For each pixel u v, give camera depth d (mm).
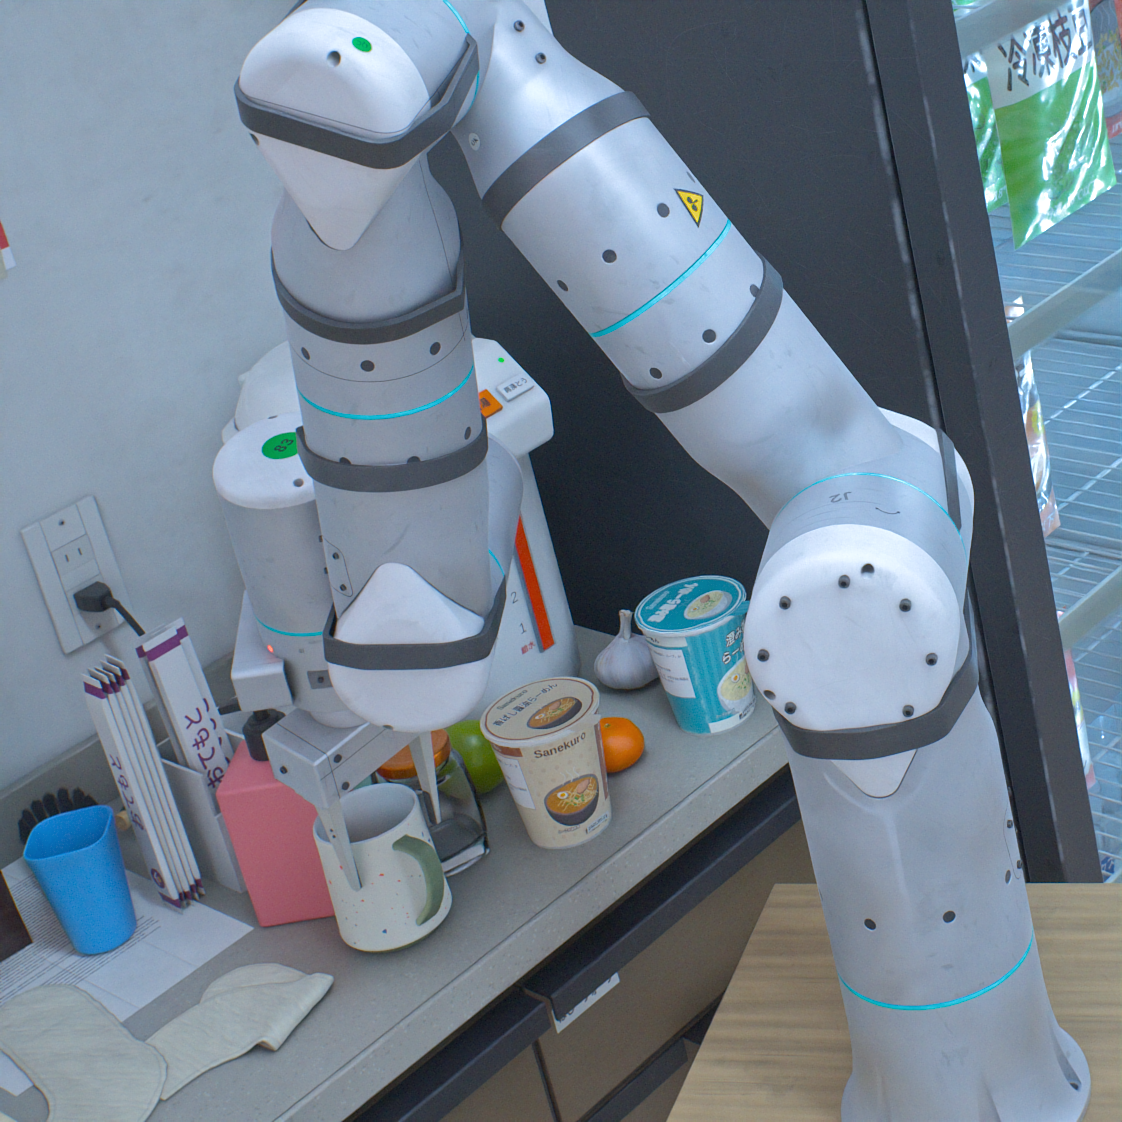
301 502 1495
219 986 1754
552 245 1282
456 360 1341
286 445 1526
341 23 1192
